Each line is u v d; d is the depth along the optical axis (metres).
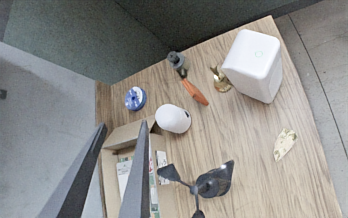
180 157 0.613
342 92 1.107
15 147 0.437
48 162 0.506
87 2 0.854
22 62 0.507
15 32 0.518
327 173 0.418
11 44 0.500
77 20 0.770
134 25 1.205
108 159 0.680
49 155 0.515
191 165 0.591
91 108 0.716
